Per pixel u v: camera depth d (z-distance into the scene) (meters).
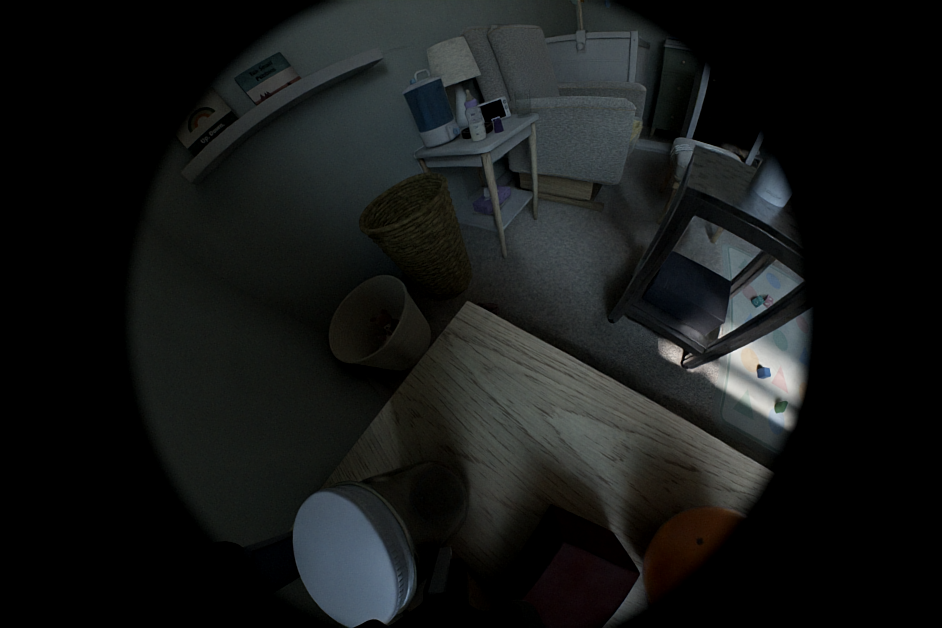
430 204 0.579
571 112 0.637
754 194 0.188
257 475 0.176
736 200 0.198
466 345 0.193
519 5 0.625
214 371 0.239
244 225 0.476
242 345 0.360
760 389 0.375
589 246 0.934
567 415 0.137
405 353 0.766
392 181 0.824
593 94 0.844
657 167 1.102
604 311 0.753
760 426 0.325
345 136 0.586
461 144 0.645
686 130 0.755
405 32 0.467
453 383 0.178
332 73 0.376
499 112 0.679
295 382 0.430
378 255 0.953
